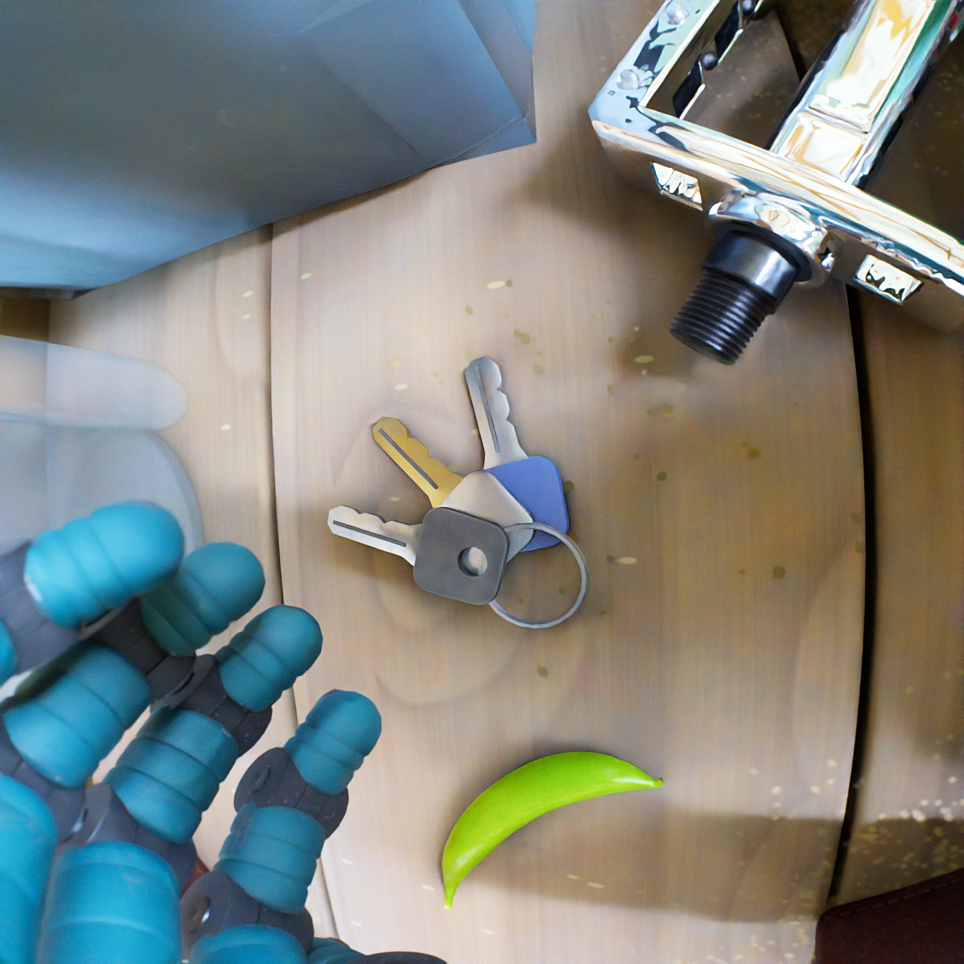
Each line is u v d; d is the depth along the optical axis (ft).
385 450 0.453
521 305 0.419
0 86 0.200
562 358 0.407
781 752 0.349
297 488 0.511
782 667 0.350
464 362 0.439
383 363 0.470
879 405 0.325
